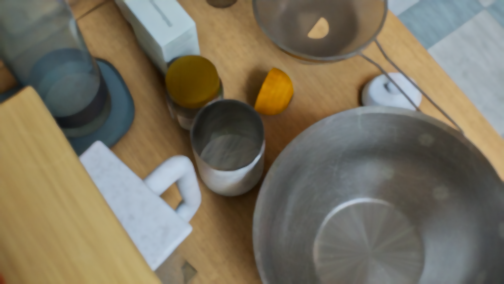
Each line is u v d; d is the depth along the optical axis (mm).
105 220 325
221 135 813
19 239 321
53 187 330
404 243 769
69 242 321
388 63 850
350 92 837
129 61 852
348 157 764
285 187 728
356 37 854
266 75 845
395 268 759
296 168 727
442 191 753
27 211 326
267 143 814
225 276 759
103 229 323
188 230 530
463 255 730
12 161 335
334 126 709
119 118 799
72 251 319
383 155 764
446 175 742
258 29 867
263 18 873
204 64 760
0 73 847
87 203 327
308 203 763
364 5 856
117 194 539
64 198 328
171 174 568
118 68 849
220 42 861
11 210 326
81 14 877
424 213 769
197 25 869
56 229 323
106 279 315
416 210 773
